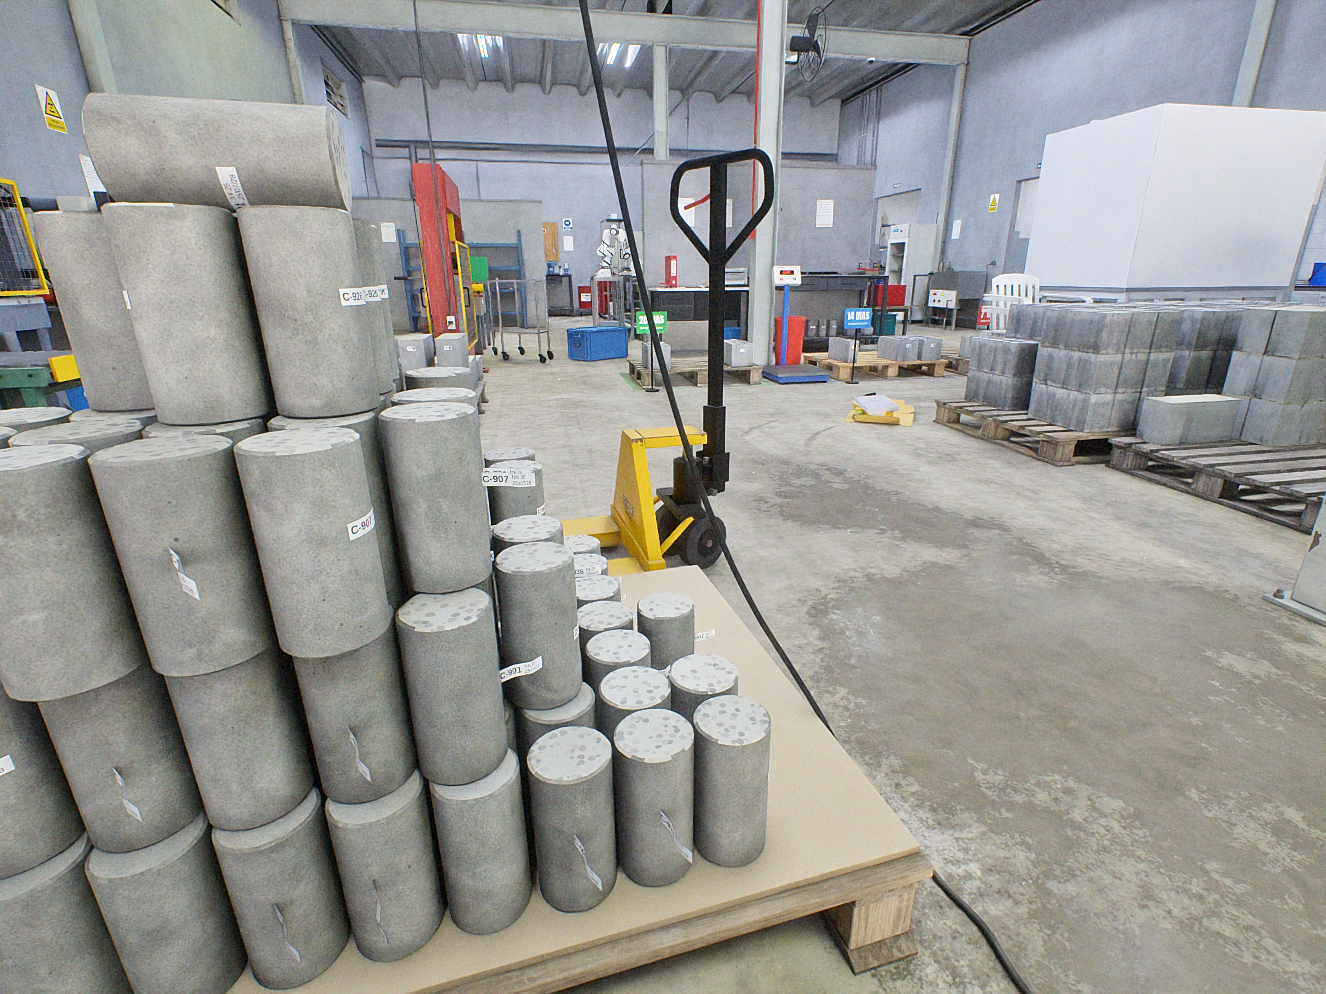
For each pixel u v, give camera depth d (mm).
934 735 1327
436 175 4723
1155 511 2566
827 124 14995
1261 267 4353
